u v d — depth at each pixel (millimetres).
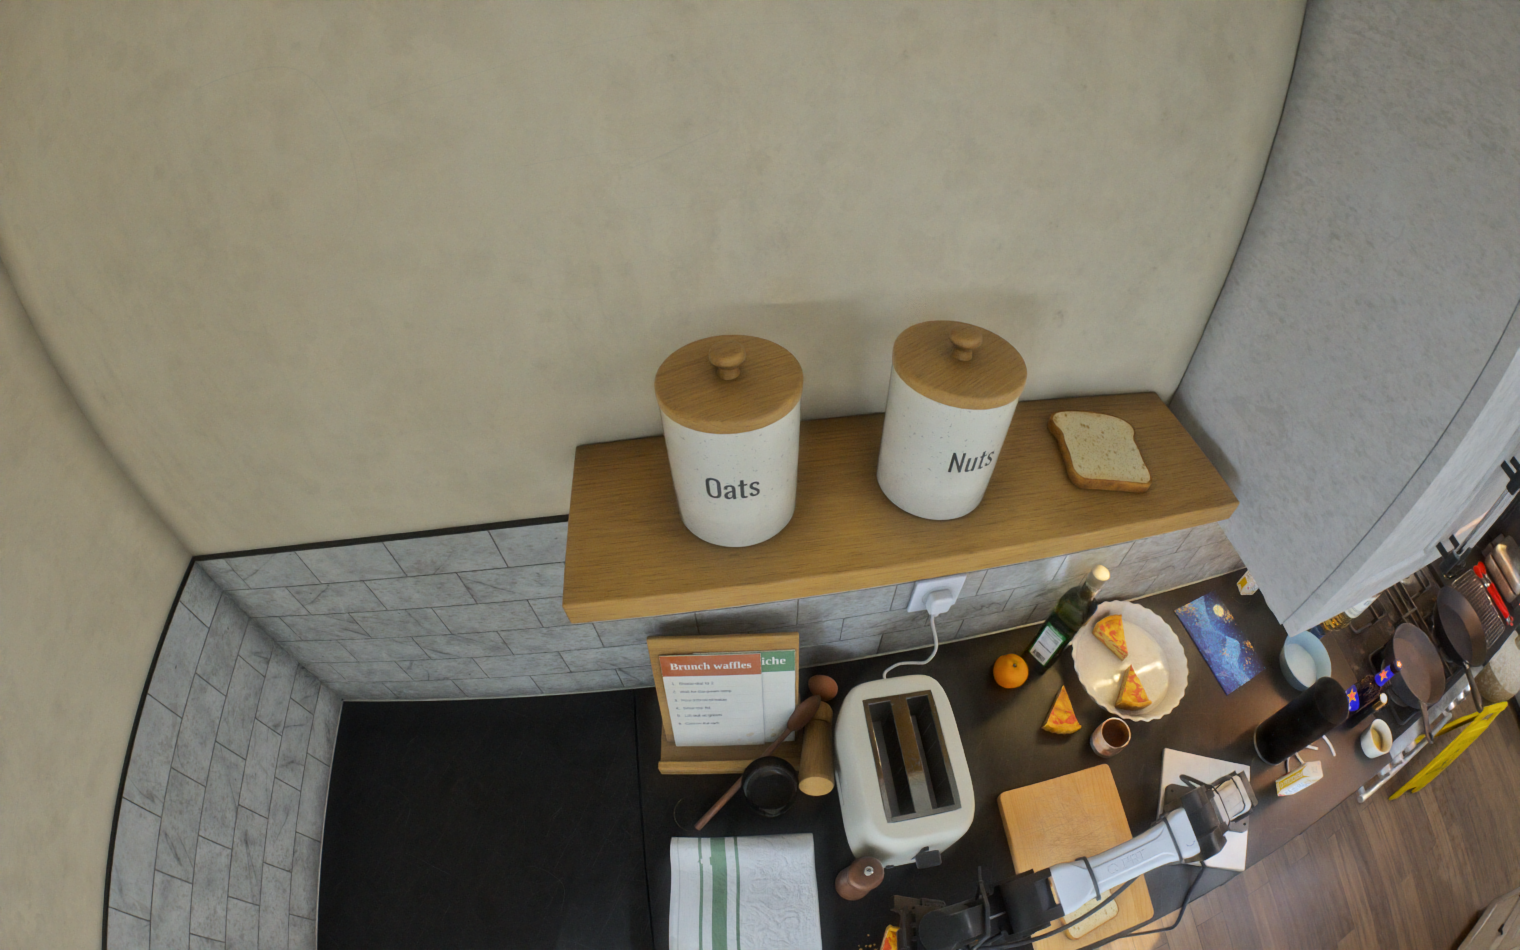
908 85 395
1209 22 340
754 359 463
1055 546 533
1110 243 520
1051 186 470
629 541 526
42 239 253
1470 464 343
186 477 525
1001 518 543
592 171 413
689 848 815
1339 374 421
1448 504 405
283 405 497
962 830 690
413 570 708
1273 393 519
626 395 579
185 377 436
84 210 265
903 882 790
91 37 159
